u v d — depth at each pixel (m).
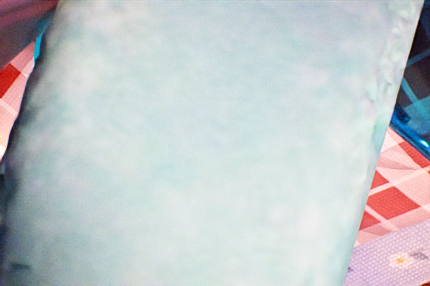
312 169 0.086
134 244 0.088
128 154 0.088
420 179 0.319
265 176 0.087
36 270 0.090
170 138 0.088
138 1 0.092
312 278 0.086
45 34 0.094
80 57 0.090
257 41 0.090
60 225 0.089
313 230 0.086
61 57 0.091
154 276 0.088
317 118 0.087
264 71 0.089
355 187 0.088
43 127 0.090
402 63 0.094
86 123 0.089
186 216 0.087
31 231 0.089
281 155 0.087
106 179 0.088
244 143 0.087
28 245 0.089
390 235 0.339
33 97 0.092
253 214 0.086
